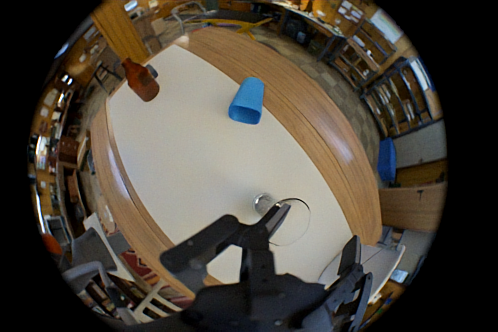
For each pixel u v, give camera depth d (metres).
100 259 0.123
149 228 0.259
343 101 1.175
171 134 0.288
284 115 0.305
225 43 0.338
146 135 0.285
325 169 0.293
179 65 0.316
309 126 0.305
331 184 0.290
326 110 0.315
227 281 0.246
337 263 0.217
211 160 0.284
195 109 0.297
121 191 0.266
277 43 1.258
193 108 0.297
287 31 1.099
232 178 0.281
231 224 0.079
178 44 0.338
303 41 1.108
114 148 0.279
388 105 0.691
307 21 0.886
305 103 0.313
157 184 0.273
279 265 0.258
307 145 0.298
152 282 0.801
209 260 0.068
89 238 0.140
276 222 0.087
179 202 0.271
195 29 1.293
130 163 0.275
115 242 0.313
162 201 0.269
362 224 0.276
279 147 0.292
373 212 0.283
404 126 0.534
